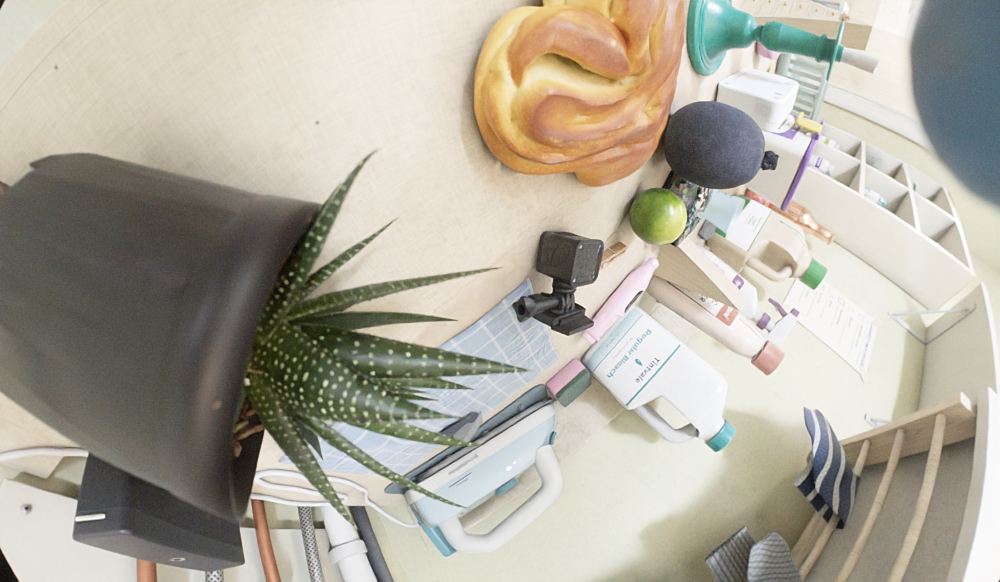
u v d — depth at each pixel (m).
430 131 0.118
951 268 0.234
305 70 0.073
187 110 0.054
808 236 0.602
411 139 0.115
